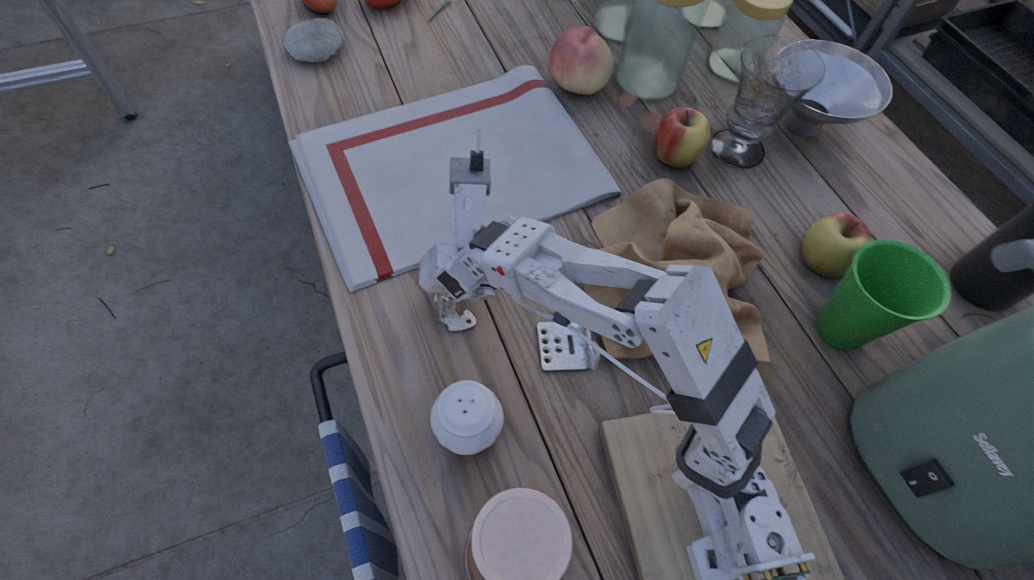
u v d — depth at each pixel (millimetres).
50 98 1949
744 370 364
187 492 1328
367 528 581
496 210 654
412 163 686
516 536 385
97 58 1730
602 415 543
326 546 1280
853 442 538
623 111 751
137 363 1482
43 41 2094
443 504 498
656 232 625
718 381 349
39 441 1374
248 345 1518
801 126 730
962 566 487
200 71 2042
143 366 1478
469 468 514
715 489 413
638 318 332
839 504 509
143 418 1411
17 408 1412
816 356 582
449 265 451
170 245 1667
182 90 1990
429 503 498
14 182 1763
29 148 1834
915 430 453
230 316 1559
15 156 1816
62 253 1641
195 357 1496
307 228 1714
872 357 583
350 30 815
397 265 614
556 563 378
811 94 741
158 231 1691
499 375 560
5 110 1914
